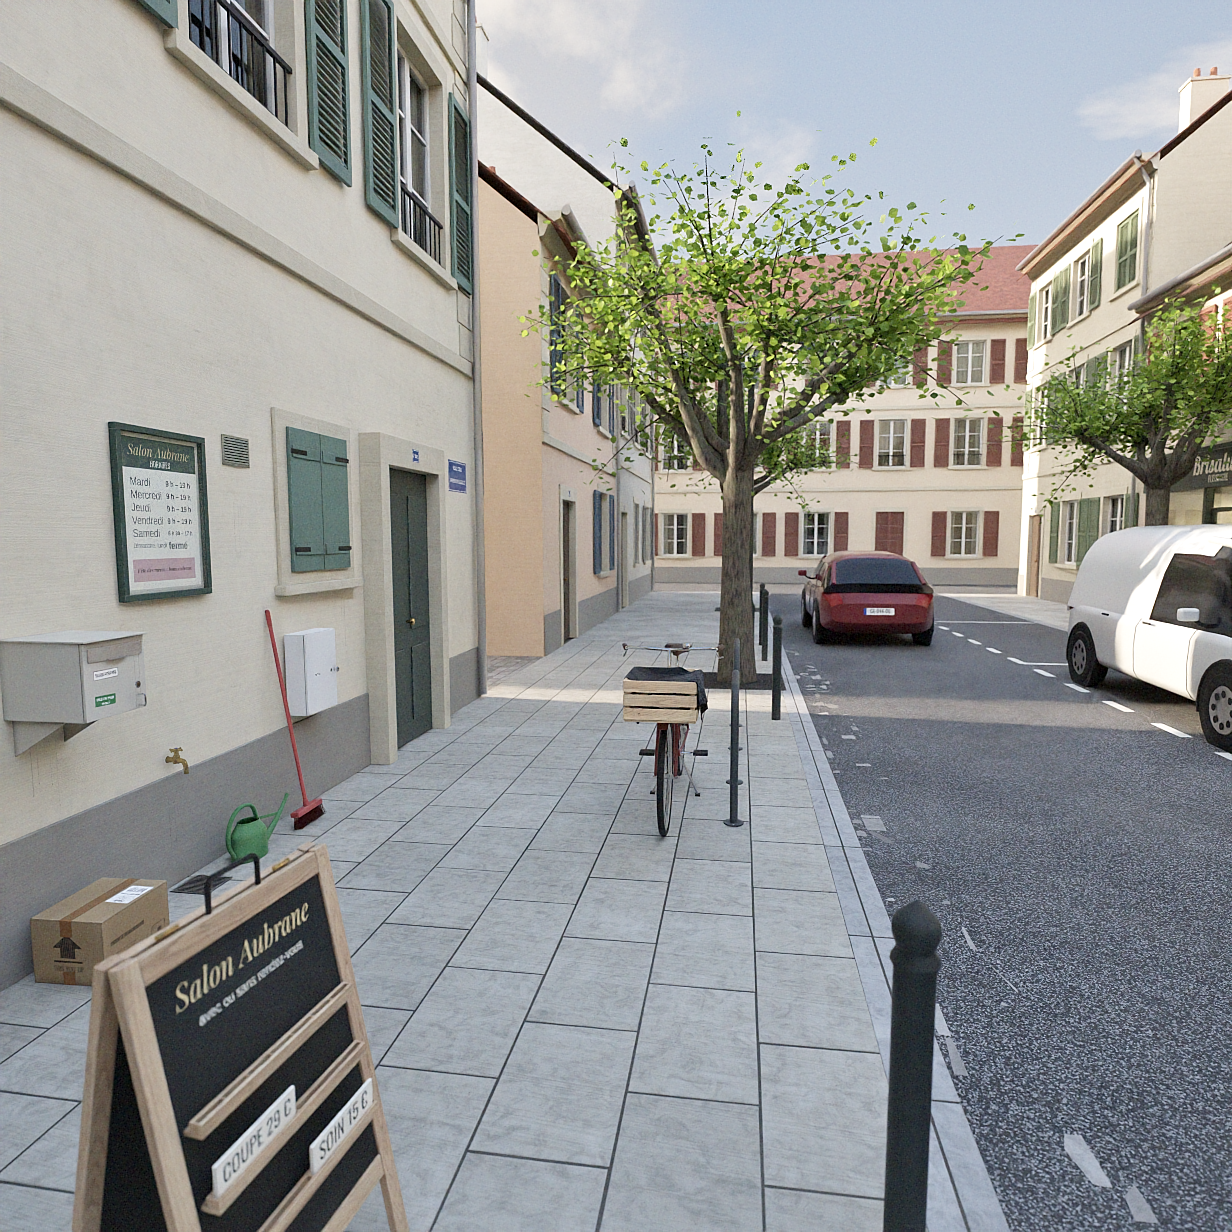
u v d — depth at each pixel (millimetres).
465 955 3251
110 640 3053
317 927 1817
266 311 4660
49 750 3205
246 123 4441
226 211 4221
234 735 4395
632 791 5352
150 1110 1339
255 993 1610
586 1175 2123
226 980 1546
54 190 3203
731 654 9254
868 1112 2351
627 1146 2225
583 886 3899
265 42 4603
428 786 5468
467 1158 2182
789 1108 2371
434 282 7200
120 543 3527
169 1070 1394
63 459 3255
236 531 4392
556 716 7600
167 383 3845
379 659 5921
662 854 4286
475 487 8206
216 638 4234
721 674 9351
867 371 9734
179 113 3910
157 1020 1389
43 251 3157
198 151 4052
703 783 5522
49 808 3207
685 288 8301
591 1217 1990
